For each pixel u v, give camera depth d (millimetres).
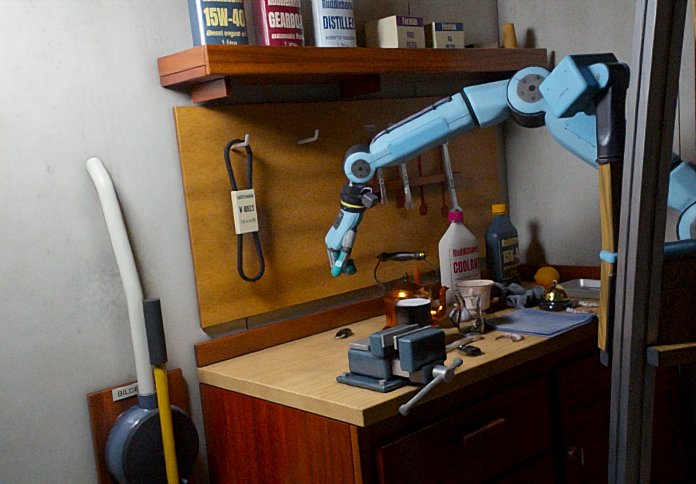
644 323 1305
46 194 1528
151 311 1536
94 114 1584
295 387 1519
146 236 1664
